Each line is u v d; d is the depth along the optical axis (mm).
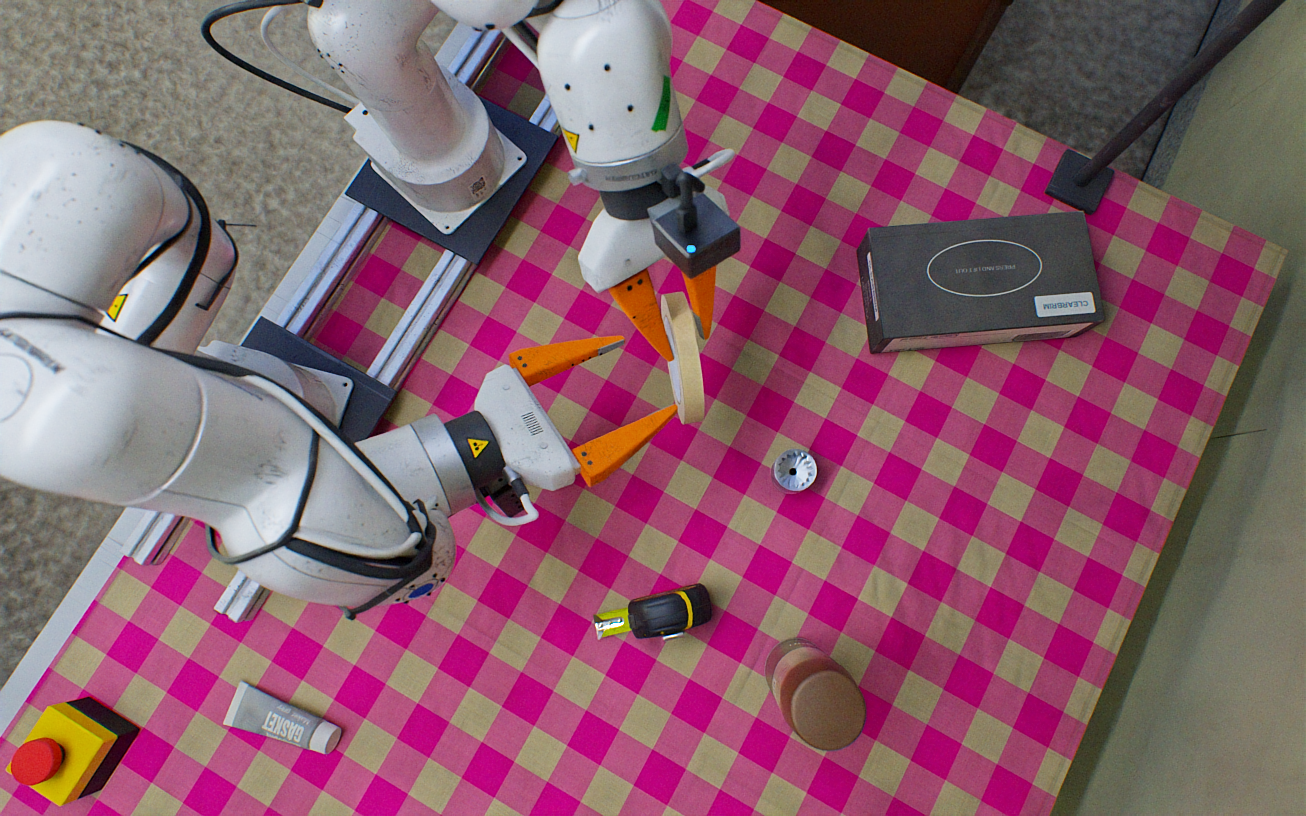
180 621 823
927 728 793
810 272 892
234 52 1848
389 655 814
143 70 1841
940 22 1467
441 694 805
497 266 898
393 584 511
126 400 354
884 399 861
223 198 1774
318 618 822
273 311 894
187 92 1829
